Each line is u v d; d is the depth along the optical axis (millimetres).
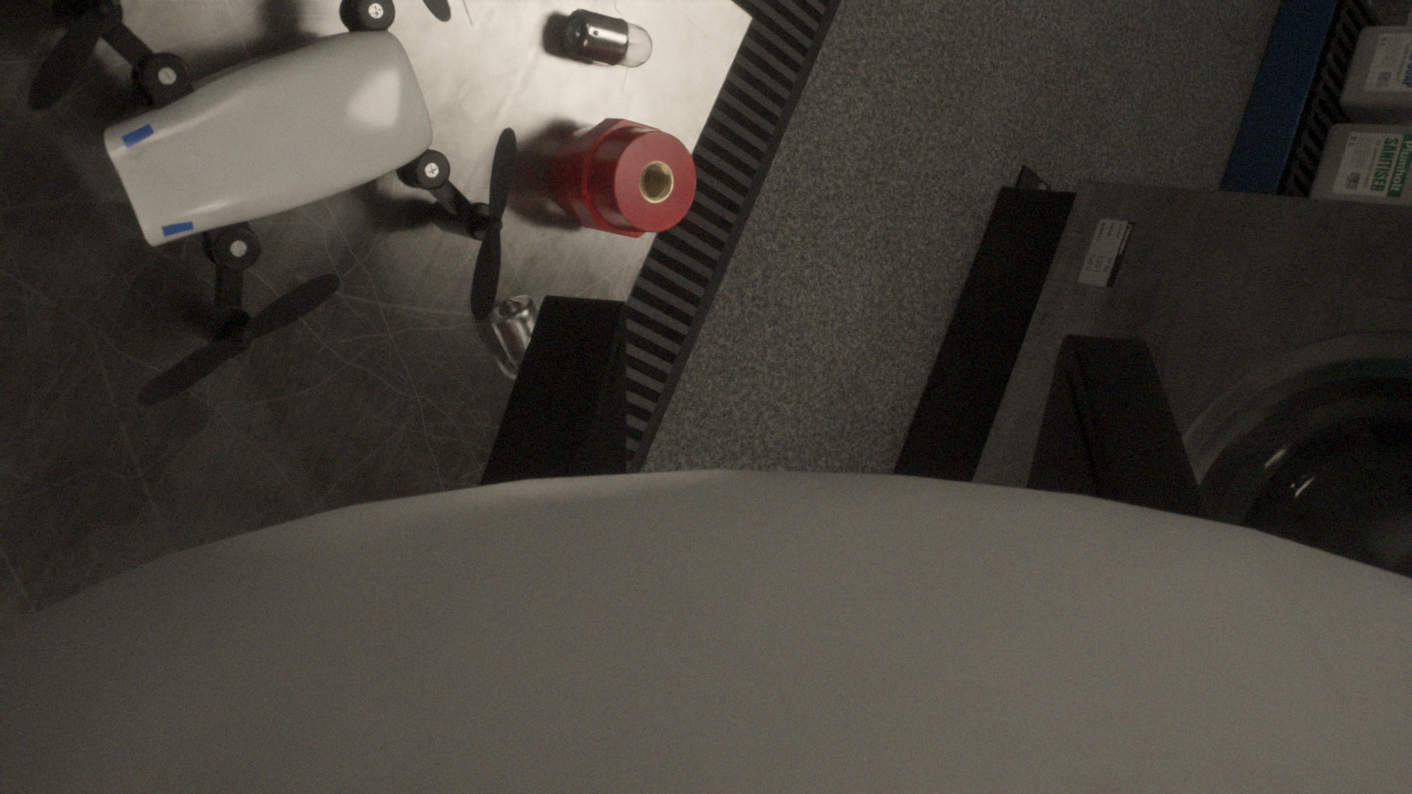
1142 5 2133
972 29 1842
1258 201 1575
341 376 365
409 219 374
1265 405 1405
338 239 360
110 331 322
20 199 305
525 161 398
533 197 401
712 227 1545
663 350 1515
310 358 358
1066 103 2015
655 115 430
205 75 331
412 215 374
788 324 1655
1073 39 2011
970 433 1755
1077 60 2024
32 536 314
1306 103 2325
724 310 1579
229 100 299
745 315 1603
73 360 316
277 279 349
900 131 1761
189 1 326
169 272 330
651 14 425
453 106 380
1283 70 2378
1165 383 1553
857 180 1714
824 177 1671
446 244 383
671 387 1531
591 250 418
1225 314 1538
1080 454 58
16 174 304
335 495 367
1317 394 1377
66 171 311
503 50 389
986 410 1753
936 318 1854
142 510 331
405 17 367
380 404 374
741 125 1561
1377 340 1345
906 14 1745
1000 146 1913
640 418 1502
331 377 363
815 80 1643
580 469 52
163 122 292
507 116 392
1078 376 61
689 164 393
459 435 392
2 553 310
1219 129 2346
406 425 380
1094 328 1664
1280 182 2290
